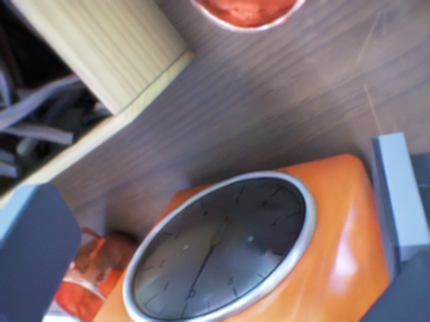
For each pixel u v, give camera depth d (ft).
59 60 1.548
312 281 1.099
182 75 1.497
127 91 1.200
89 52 1.154
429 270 0.267
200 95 1.518
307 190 1.323
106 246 1.958
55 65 1.529
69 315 2.025
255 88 1.436
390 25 1.210
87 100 1.619
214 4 1.066
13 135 1.846
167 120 1.625
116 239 2.012
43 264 0.419
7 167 1.567
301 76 1.365
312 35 1.286
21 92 1.442
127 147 1.766
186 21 1.385
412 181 0.326
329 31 1.266
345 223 1.241
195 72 1.474
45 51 1.546
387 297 0.261
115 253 1.946
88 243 1.991
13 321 0.379
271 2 1.141
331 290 1.111
